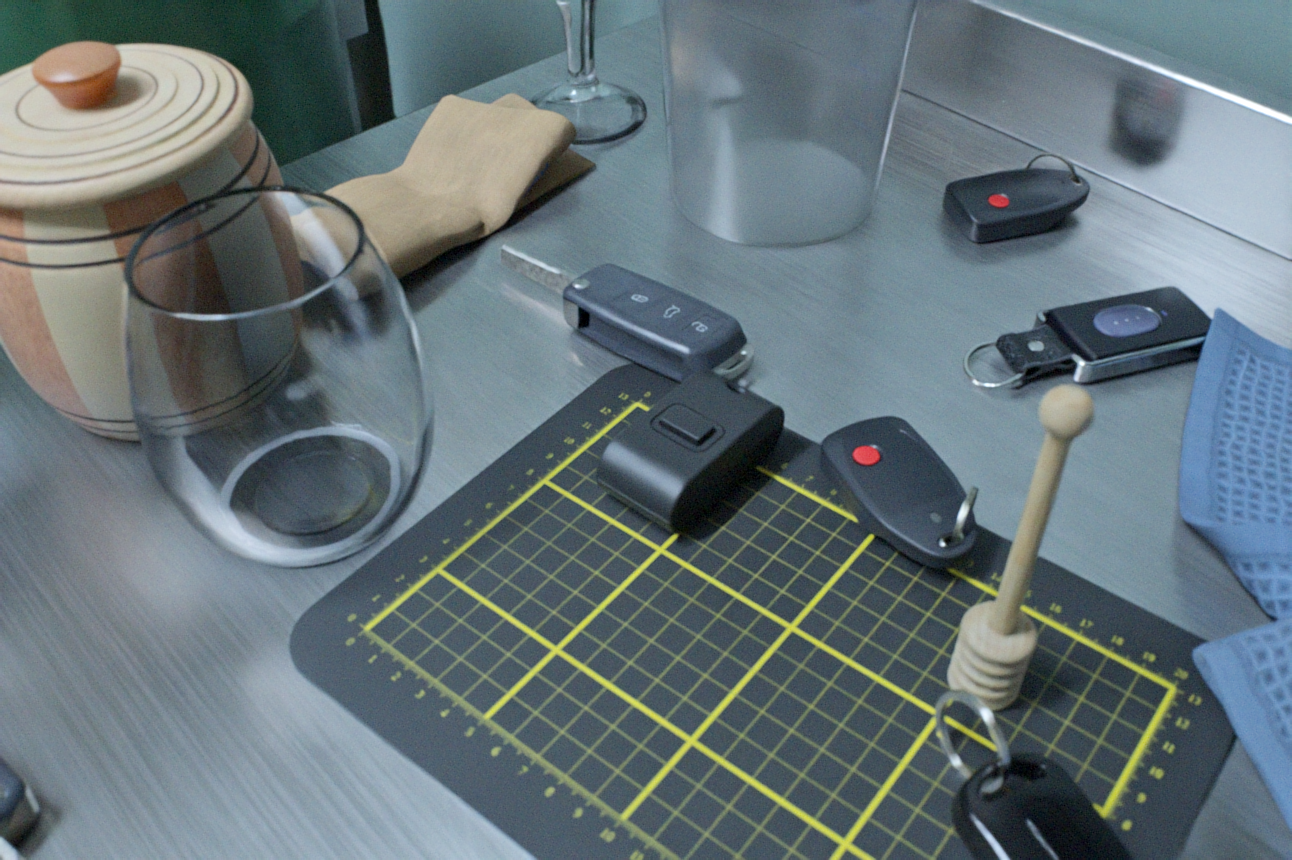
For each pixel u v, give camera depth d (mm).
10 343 390
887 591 367
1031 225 511
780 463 408
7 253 361
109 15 552
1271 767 314
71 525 391
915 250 507
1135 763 322
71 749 328
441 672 345
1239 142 493
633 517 390
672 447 382
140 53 402
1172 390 440
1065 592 366
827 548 380
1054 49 537
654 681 343
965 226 511
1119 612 360
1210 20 511
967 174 553
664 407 396
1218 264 500
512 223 523
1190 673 344
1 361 454
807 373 448
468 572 373
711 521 389
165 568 377
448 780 319
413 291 486
